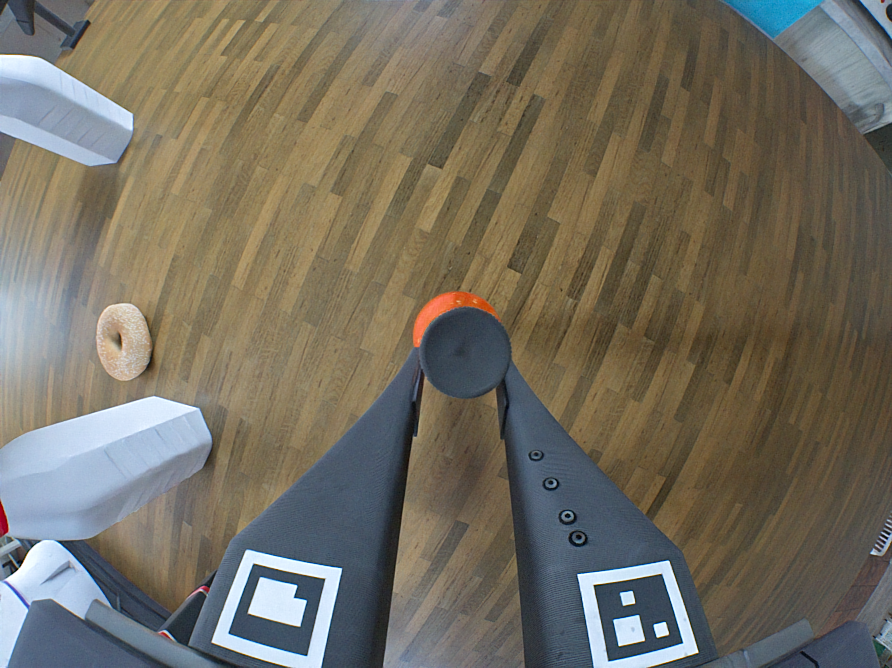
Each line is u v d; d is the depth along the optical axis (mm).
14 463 110
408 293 294
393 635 311
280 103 286
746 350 296
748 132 285
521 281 294
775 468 302
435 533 304
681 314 295
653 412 299
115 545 310
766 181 288
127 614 274
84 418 198
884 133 441
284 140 288
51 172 287
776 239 291
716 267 293
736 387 298
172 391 299
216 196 290
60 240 291
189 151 288
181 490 304
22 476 109
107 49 278
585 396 298
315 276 294
